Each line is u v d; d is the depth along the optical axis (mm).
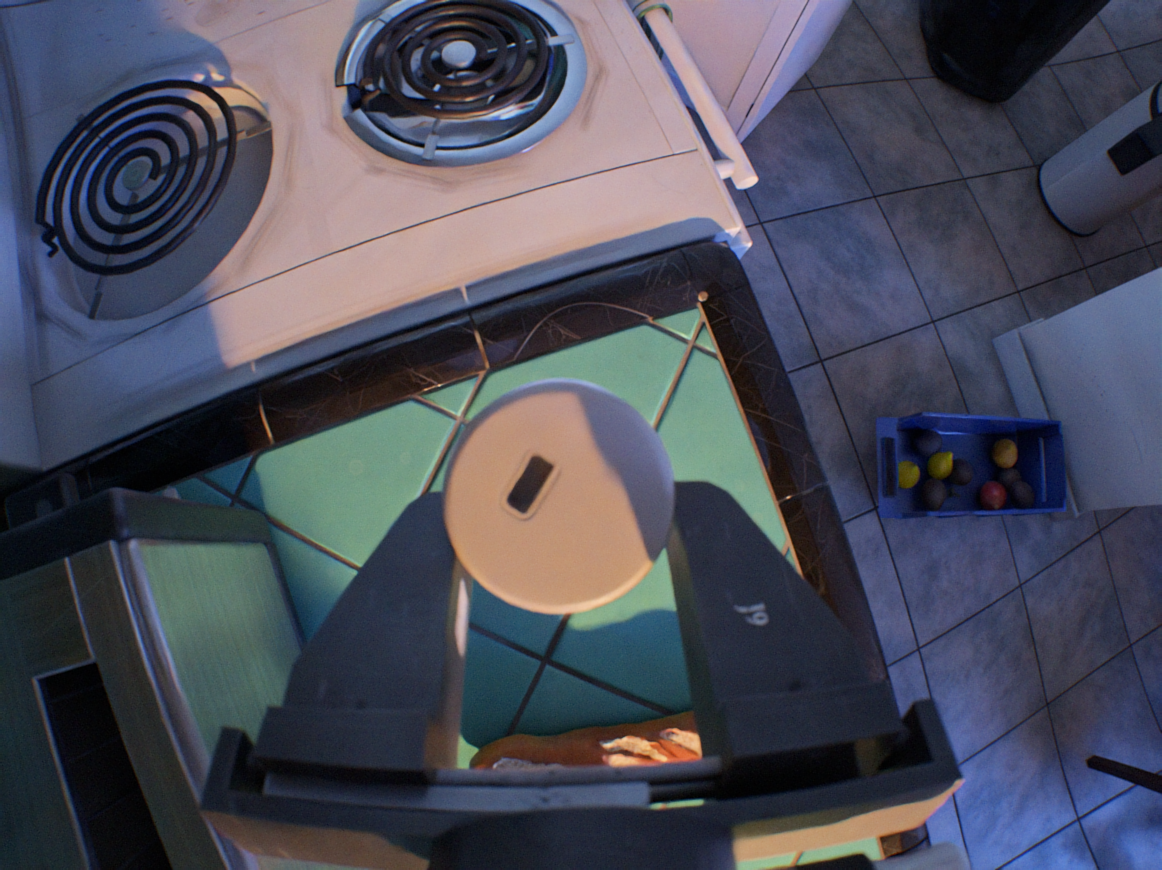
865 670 128
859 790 105
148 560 222
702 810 105
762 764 111
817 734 110
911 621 1346
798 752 109
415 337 415
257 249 424
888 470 1390
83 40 443
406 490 405
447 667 139
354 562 395
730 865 95
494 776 118
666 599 407
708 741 131
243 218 479
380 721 115
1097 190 1386
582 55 465
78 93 434
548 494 159
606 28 477
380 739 112
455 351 415
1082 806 1301
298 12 461
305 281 424
